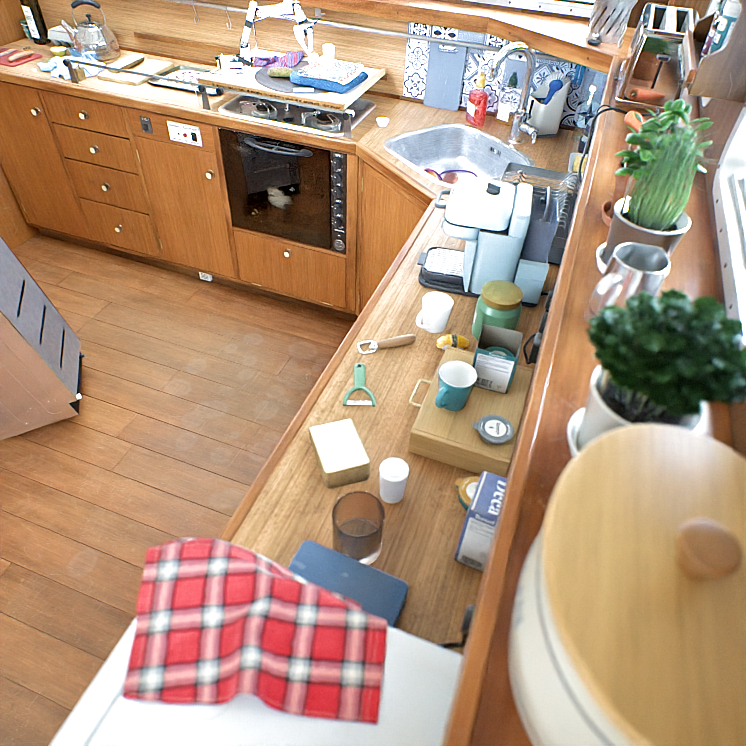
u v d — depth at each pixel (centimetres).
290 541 94.2
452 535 96.3
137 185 260.0
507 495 60.5
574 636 33.4
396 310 138.9
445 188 184.9
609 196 110.9
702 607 35.0
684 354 53.8
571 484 41.0
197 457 214.6
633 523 39.0
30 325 195.8
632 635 33.6
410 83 234.3
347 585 83.7
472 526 84.4
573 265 92.6
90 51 251.2
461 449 102.2
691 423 56.5
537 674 39.2
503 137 216.2
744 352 50.6
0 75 243.2
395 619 80.7
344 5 217.7
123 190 265.1
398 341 128.2
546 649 37.7
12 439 216.8
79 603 174.2
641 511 39.7
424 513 99.1
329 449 103.5
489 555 58.1
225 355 254.5
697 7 187.9
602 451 43.3
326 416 113.8
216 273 279.9
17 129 263.6
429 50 222.6
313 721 53.2
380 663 56.8
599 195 111.0
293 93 209.8
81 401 231.7
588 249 96.8
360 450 103.2
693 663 32.6
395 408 116.2
